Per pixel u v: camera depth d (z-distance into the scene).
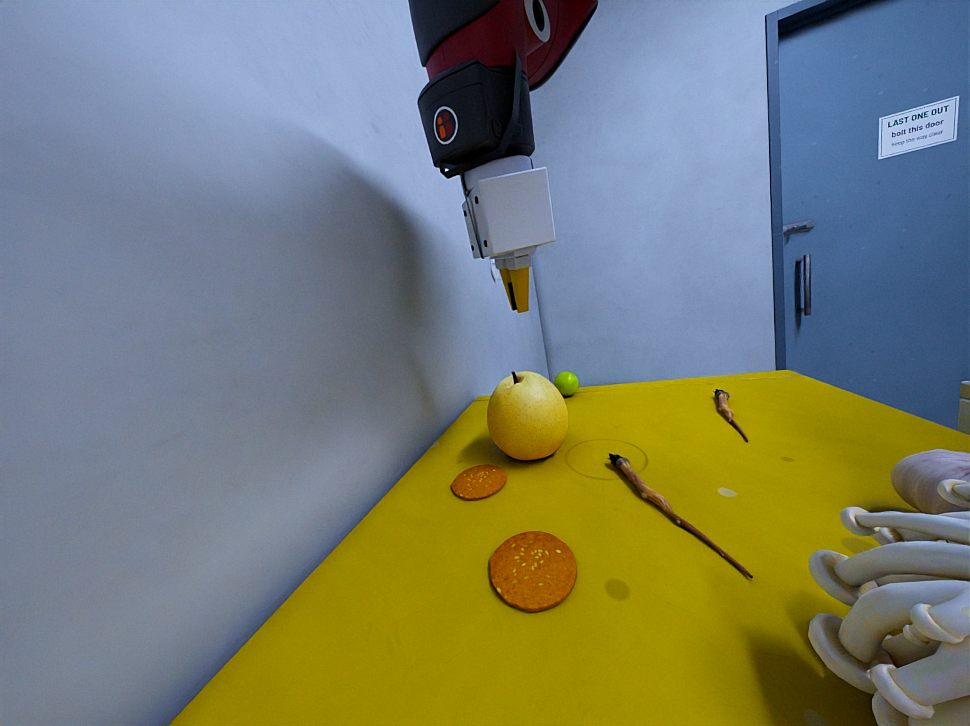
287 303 0.215
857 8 1.077
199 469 0.156
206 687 0.139
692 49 1.179
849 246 1.215
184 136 0.169
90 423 0.124
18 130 0.117
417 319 0.385
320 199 0.257
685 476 0.221
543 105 1.375
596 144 1.343
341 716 0.119
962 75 1.036
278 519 0.190
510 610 0.148
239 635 0.163
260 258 0.201
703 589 0.141
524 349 1.052
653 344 1.443
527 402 0.264
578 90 1.322
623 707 0.107
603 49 1.265
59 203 0.124
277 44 0.236
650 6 1.191
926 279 1.167
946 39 1.031
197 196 0.171
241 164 0.197
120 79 0.146
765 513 0.176
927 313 1.186
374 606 0.164
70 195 0.127
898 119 1.101
